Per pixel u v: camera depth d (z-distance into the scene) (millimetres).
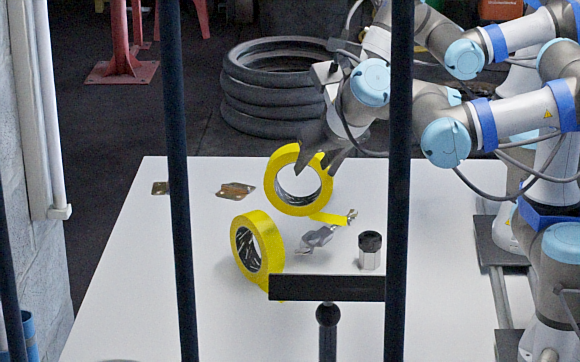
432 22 1850
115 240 2017
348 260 1938
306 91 4521
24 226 2066
